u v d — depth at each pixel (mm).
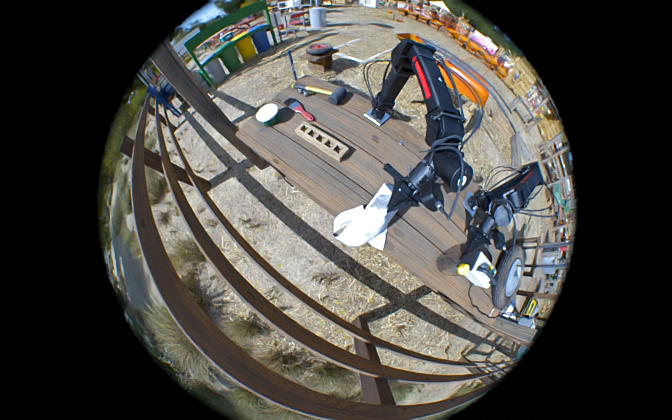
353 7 3389
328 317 888
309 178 598
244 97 1746
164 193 1503
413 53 209
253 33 1370
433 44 820
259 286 1318
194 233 601
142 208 293
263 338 1201
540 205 1430
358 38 2106
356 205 580
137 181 303
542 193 1487
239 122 1652
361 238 502
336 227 541
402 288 1312
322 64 1630
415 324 1229
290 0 1899
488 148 1601
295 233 1411
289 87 696
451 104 214
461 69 842
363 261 1365
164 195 1497
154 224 340
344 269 1354
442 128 223
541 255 1193
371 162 609
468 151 1573
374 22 2526
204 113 591
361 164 607
